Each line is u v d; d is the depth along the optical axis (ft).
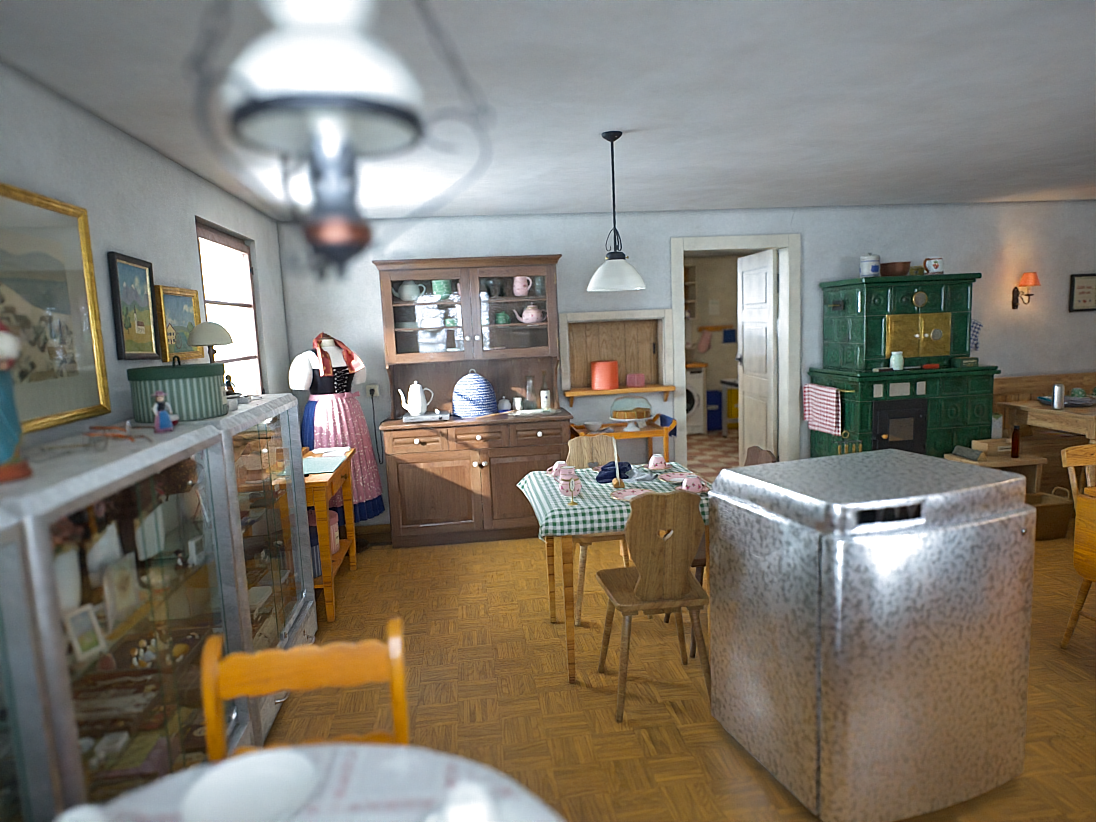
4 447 4.712
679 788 7.250
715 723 8.378
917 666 6.334
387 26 5.912
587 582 13.083
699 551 10.143
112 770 5.992
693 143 10.364
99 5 5.321
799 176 13.244
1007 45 6.975
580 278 16.748
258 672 4.648
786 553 6.704
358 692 9.462
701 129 9.607
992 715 6.726
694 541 8.280
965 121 9.798
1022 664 6.871
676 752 7.852
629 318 17.009
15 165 6.400
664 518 8.148
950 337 16.035
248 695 4.635
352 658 4.737
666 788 7.259
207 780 3.610
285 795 3.526
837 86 8.019
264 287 14.447
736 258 30.017
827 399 16.484
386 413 16.606
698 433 29.062
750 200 15.787
